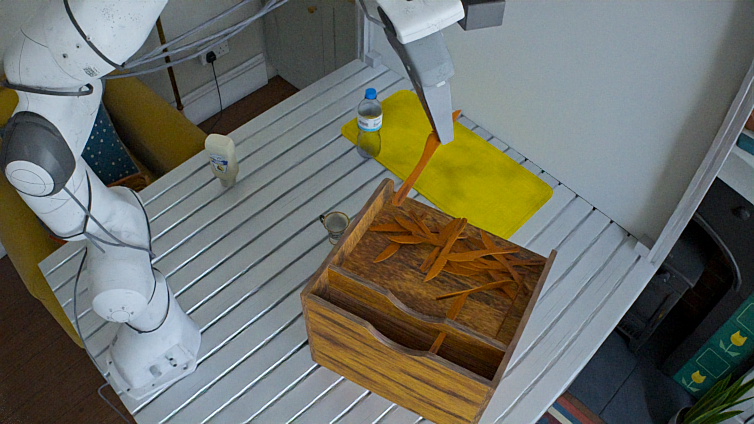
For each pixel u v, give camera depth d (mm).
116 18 526
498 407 1131
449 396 982
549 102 1364
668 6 968
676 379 1978
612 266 1336
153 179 2022
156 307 1016
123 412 1918
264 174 1494
